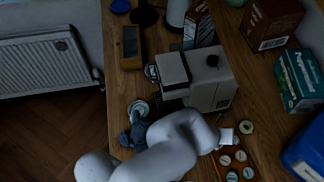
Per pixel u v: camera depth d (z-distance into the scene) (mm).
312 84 542
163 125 525
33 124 2075
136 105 1109
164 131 515
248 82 639
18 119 2100
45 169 1882
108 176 494
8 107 2160
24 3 1445
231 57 681
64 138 2008
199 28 1051
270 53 687
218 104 1013
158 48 1292
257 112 594
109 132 1055
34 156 1935
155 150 480
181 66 858
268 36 633
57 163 1905
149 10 1437
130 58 1159
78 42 1808
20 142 1995
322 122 448
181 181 949
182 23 1298
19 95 2198
